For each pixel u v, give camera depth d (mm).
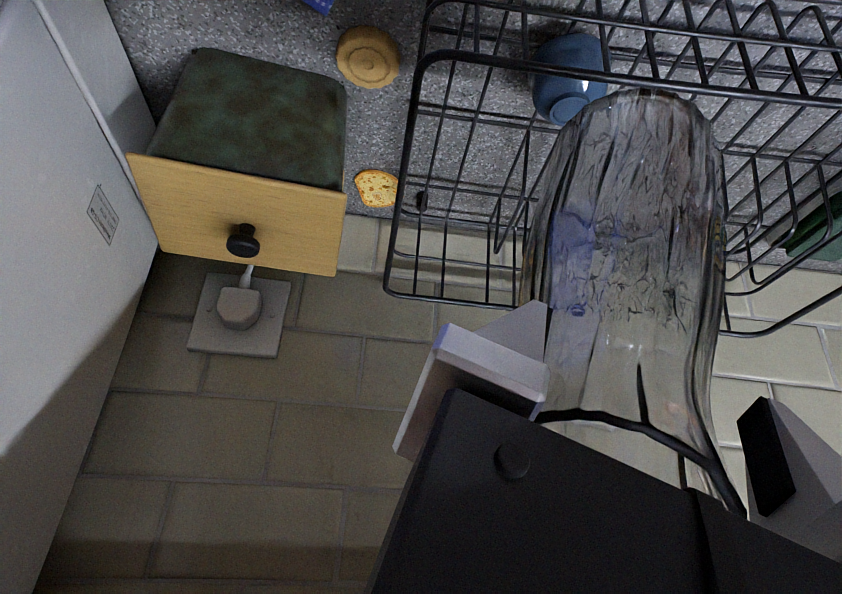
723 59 467
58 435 463
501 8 375
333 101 514
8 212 371
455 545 88
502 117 558
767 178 586
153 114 584
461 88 530
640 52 464
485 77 518
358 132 585
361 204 691
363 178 640
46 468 453
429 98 542
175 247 542
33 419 426
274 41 499
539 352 138
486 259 656
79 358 476
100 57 461
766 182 627
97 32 455
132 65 534
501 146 592
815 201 636
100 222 481
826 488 130
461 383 121
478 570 87
